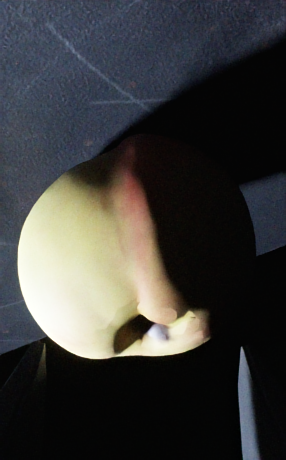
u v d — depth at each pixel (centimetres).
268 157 25.6
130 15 18.4
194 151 20.7
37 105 20.3
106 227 18.4
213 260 18.8
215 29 19.6
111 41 19.0
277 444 10.8
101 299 18.6
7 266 27.3
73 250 18.8
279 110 23.4
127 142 20.5
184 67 20.6
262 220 29.4
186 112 22.3
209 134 23.5
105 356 20.6
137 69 20.1
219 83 21.5
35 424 12.8
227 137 23.9
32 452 12.6
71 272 18.8
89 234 18.6
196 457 166.7
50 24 18.0
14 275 28.0
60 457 182.4
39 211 20.4
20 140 21.4
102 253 18.4
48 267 19.3
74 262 18.7
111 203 18.6
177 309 18.6
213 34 19.7
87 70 19.7
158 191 18.3
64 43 18.7
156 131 22.7
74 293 18.9
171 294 18.3
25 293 20.4
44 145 21.9
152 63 20.1
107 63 19.7
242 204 20.4
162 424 217.1
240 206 20.2
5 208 24.1
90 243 18.6
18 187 23.3
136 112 21.7
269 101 22.9
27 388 12.2
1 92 19.6
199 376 178.0
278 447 10.8
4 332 32.0
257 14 19.5
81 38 18.7
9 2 17.1
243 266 19.8
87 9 17.9
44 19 17.8
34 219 20.4
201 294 18.8
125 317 18.9
